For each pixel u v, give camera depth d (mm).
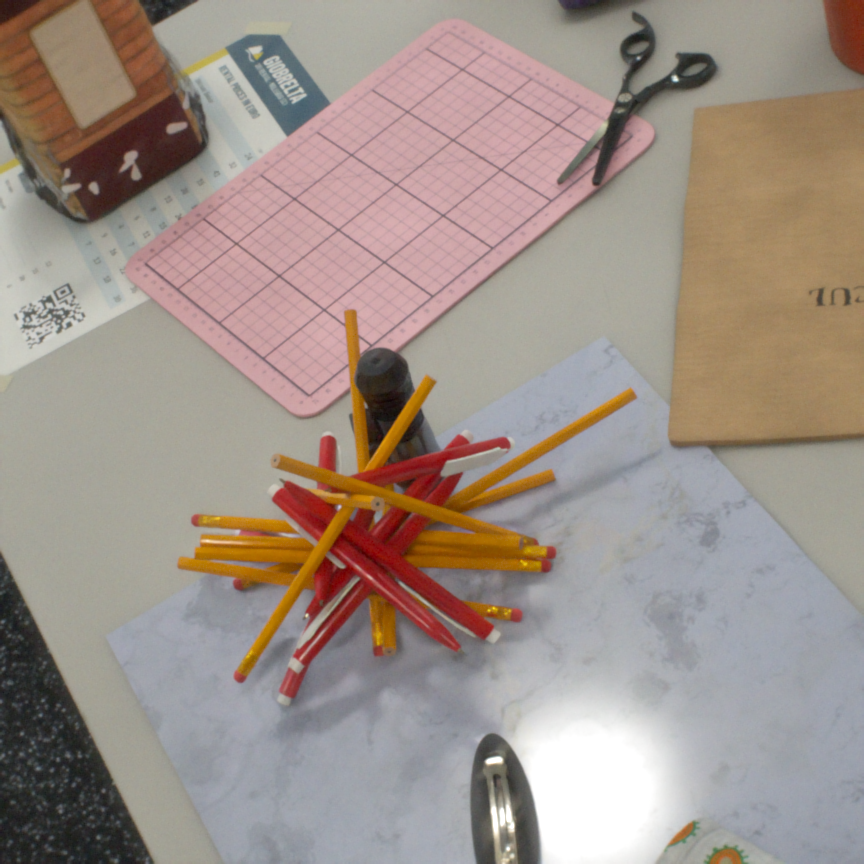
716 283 1184
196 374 1267
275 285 1294
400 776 1030
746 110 1272
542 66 1358
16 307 1357
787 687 1000
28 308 1353
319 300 1274
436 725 1044
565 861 973
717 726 997
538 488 1126
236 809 1046
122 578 1175
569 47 1368
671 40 1342
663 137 1284
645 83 1322
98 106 1339
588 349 1182
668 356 1165
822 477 1079
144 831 1057
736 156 1248
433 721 1046
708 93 1299
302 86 1423
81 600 1173
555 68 1358
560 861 974
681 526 1081
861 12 1226
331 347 1244
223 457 1214
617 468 1119
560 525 1105
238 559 1076
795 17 1322
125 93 1343
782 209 1202
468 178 1307
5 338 1340
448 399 1192
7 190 1443
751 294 1168
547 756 1013
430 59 1397
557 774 1005
